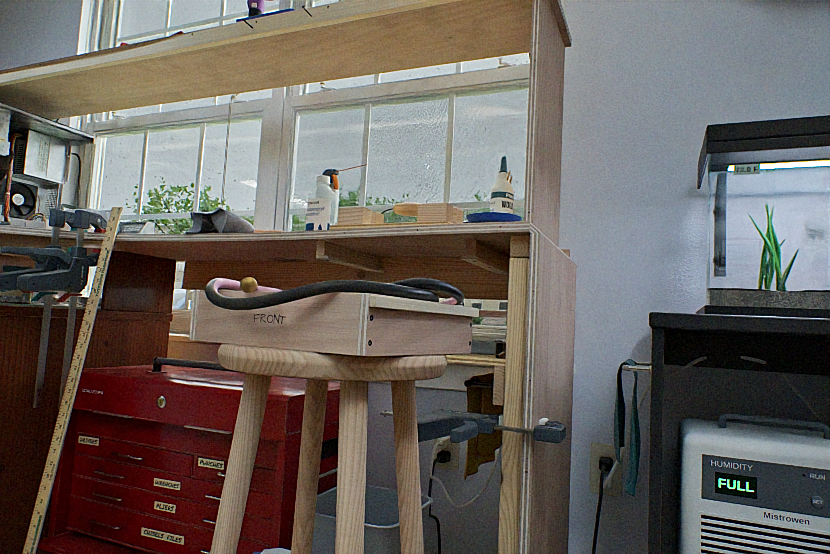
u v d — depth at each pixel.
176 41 1.395
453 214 1.100
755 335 1.183
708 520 0.933
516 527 0.913
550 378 1.029
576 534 1.320
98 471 1.336
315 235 1.145
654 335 0.975
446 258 1.320
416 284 0.673
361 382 0.655
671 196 1.312
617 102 1.381
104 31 2.282
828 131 0.942
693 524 0.944
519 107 1.615
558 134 1.258
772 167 1.128
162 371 1.444
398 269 1.486
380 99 1.714
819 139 0.945
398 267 1.367
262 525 1.160
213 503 1.214
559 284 1.104
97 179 2.264
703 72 1.312
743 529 0.915
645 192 1.335
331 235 1.124
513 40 1.303
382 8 1.169
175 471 1.263
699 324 0.940
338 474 0.639
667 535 1.246
